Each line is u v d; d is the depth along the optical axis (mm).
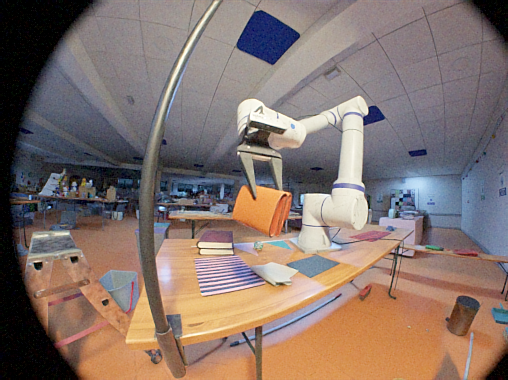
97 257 1196
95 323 422
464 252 995
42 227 1009
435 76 1158
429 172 5645
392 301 1149
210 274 410
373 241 917
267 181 14044
